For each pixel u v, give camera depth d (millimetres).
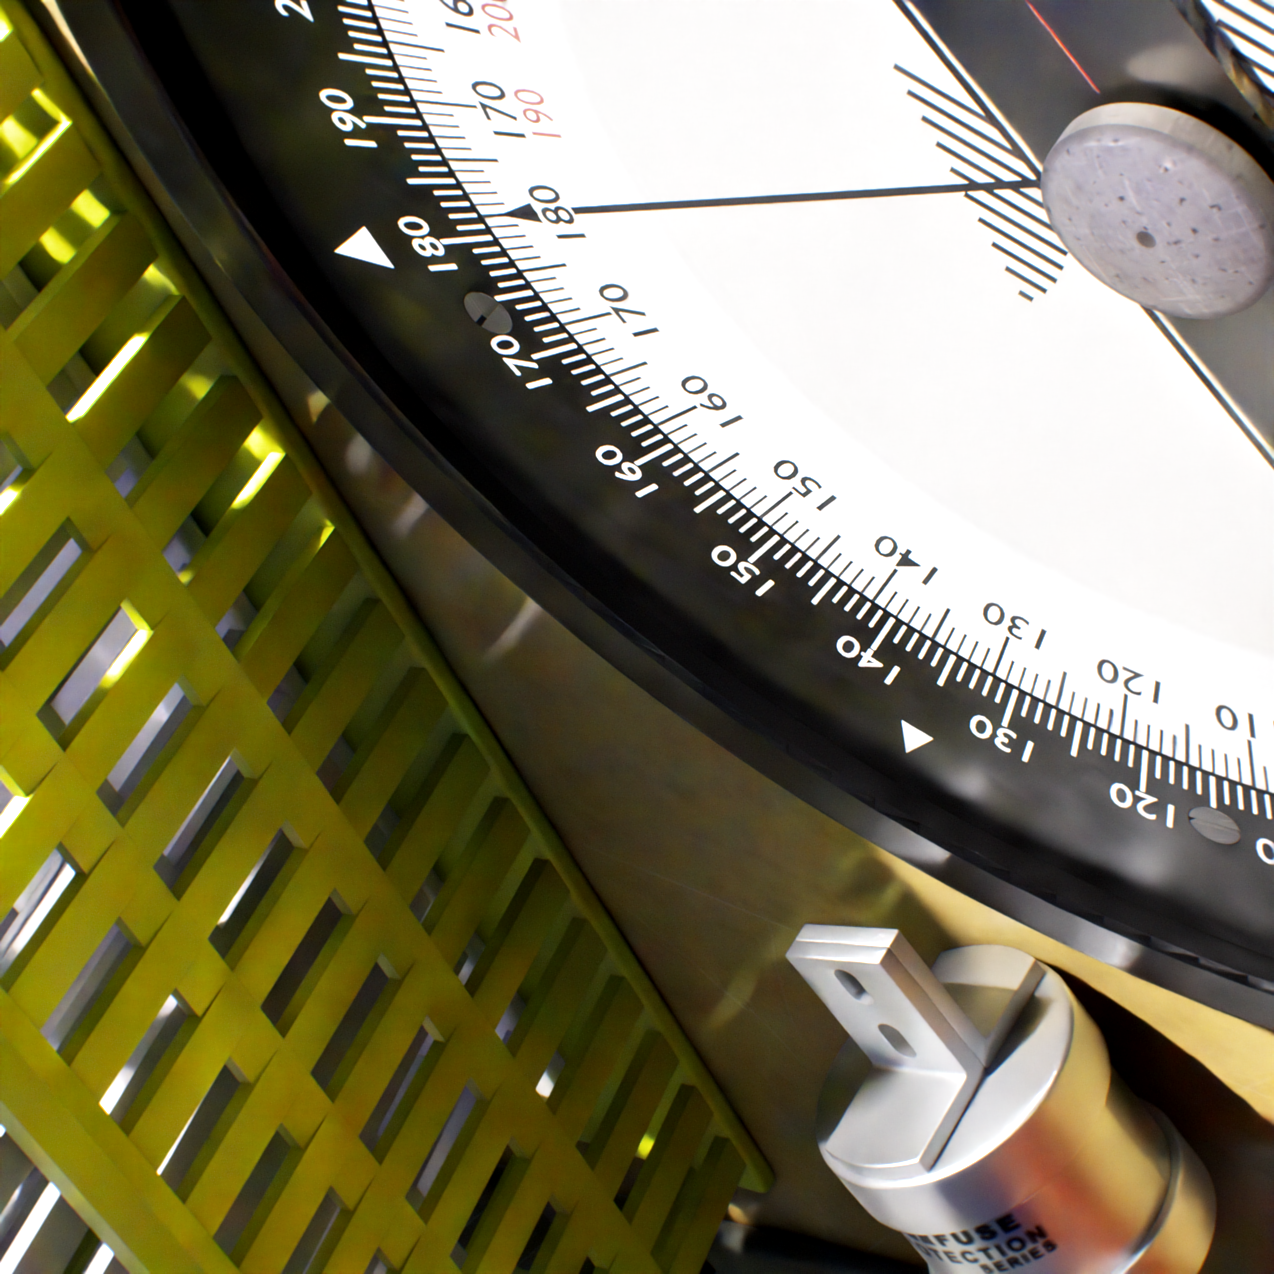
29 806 295
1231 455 241
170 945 311
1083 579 262
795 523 278
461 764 346
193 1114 344
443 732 349
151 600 307
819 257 249
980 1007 319
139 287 311
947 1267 321
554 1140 363
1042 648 273
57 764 298
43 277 319
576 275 267
